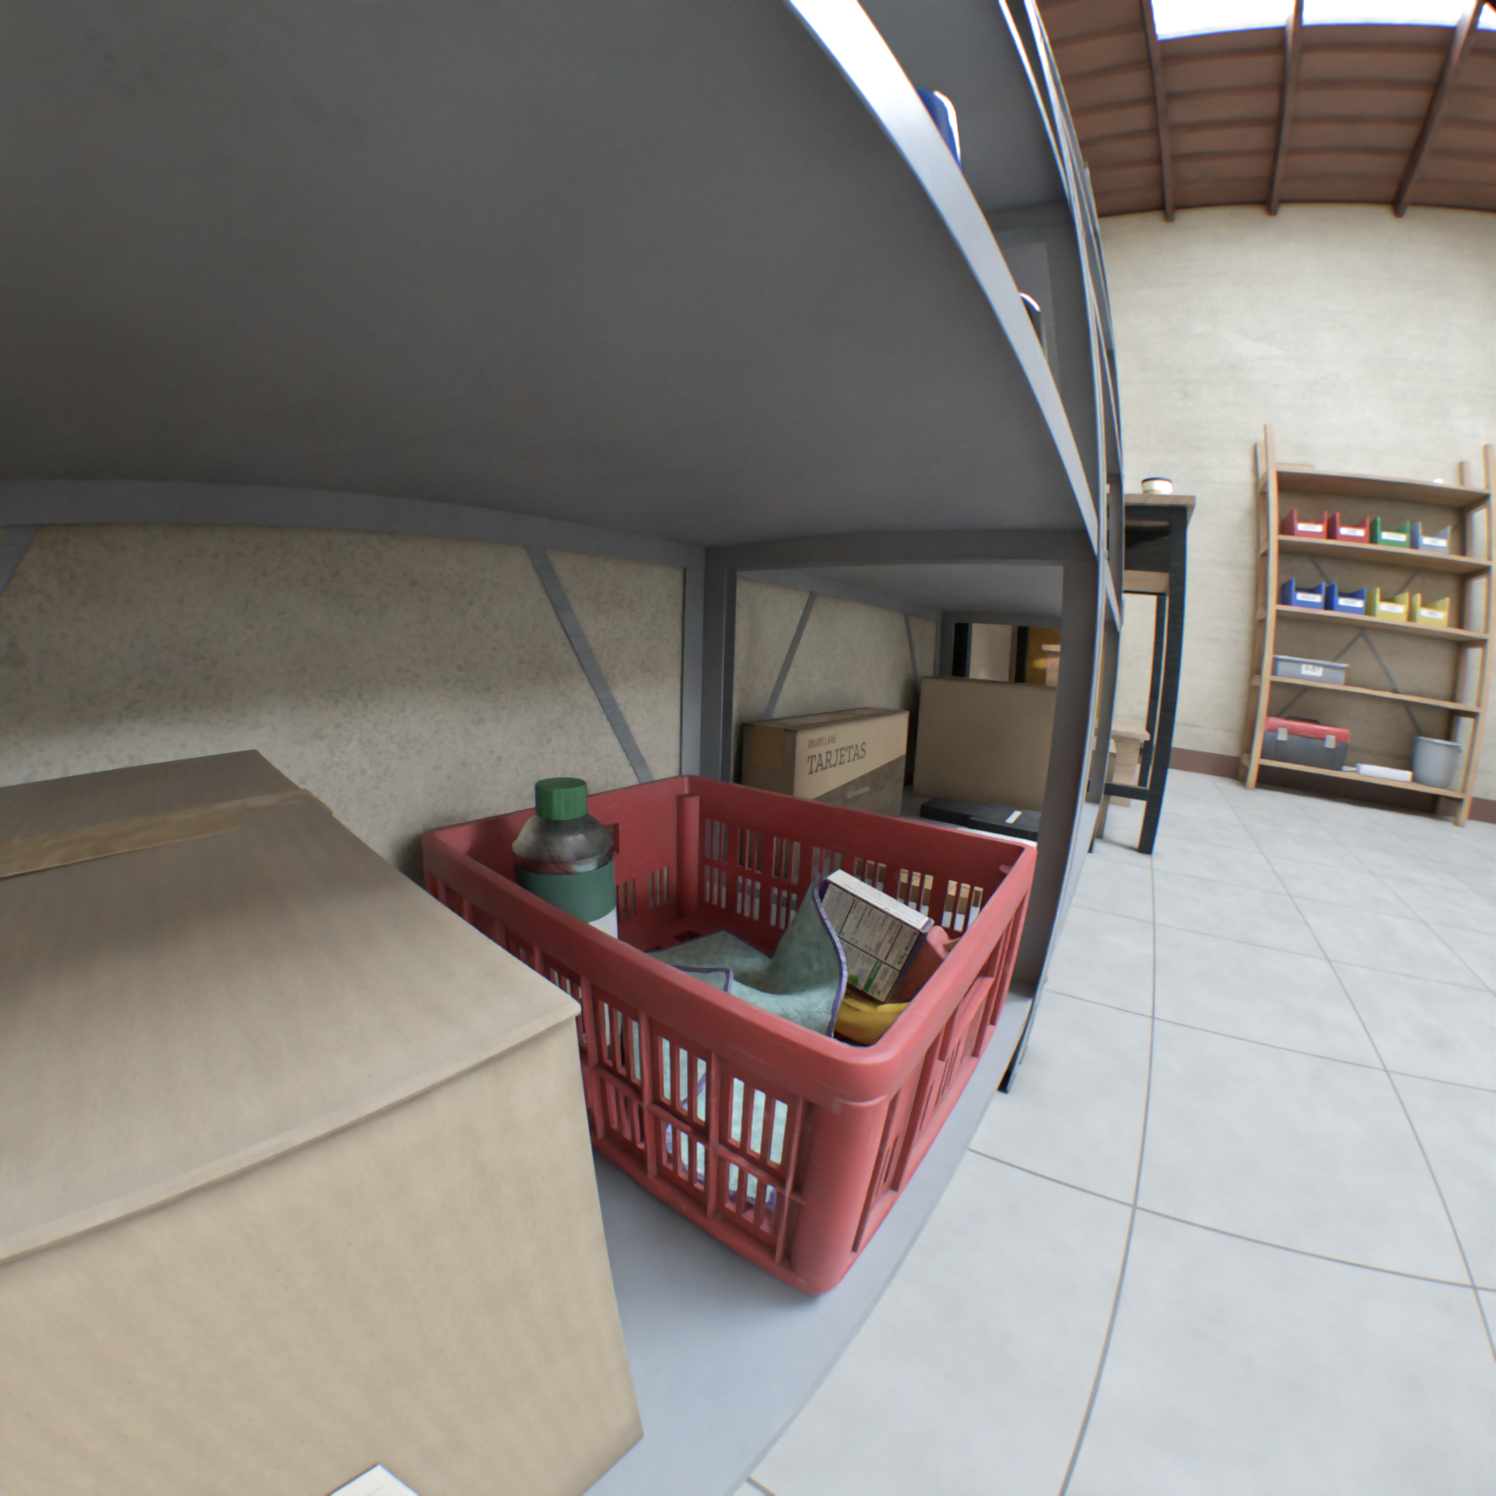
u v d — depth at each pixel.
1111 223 1.894
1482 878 0.826
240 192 0.076
